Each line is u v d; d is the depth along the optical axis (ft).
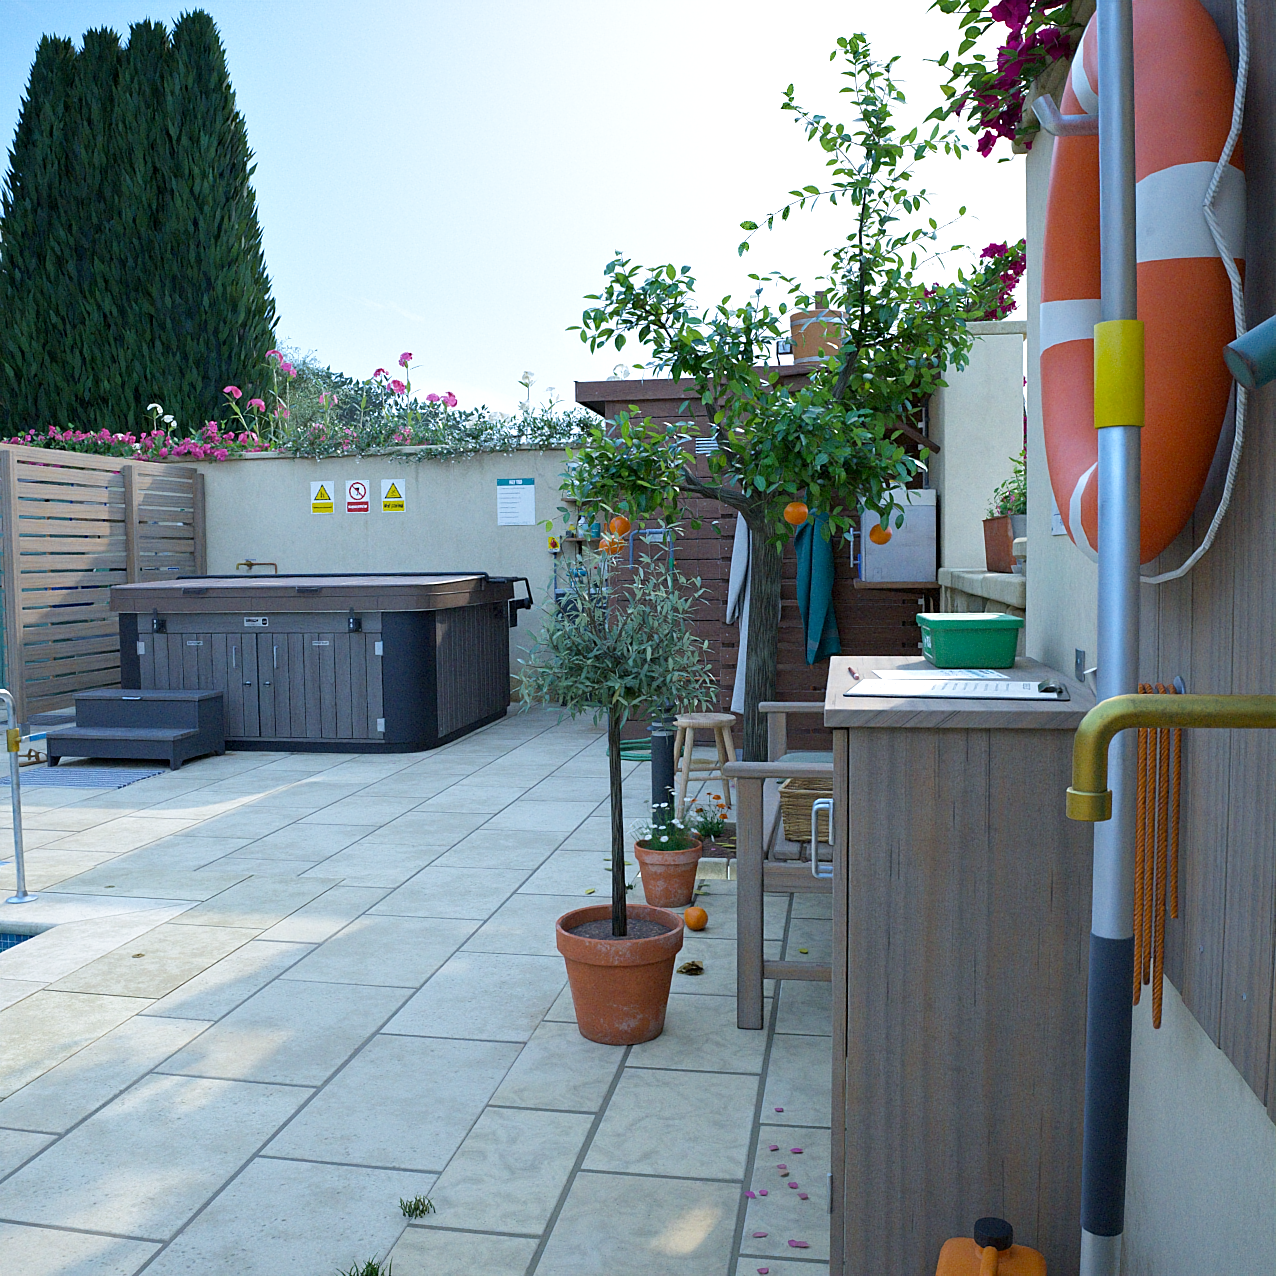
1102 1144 3.116
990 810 5.323
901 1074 5.468
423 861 14.613
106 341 50.950
